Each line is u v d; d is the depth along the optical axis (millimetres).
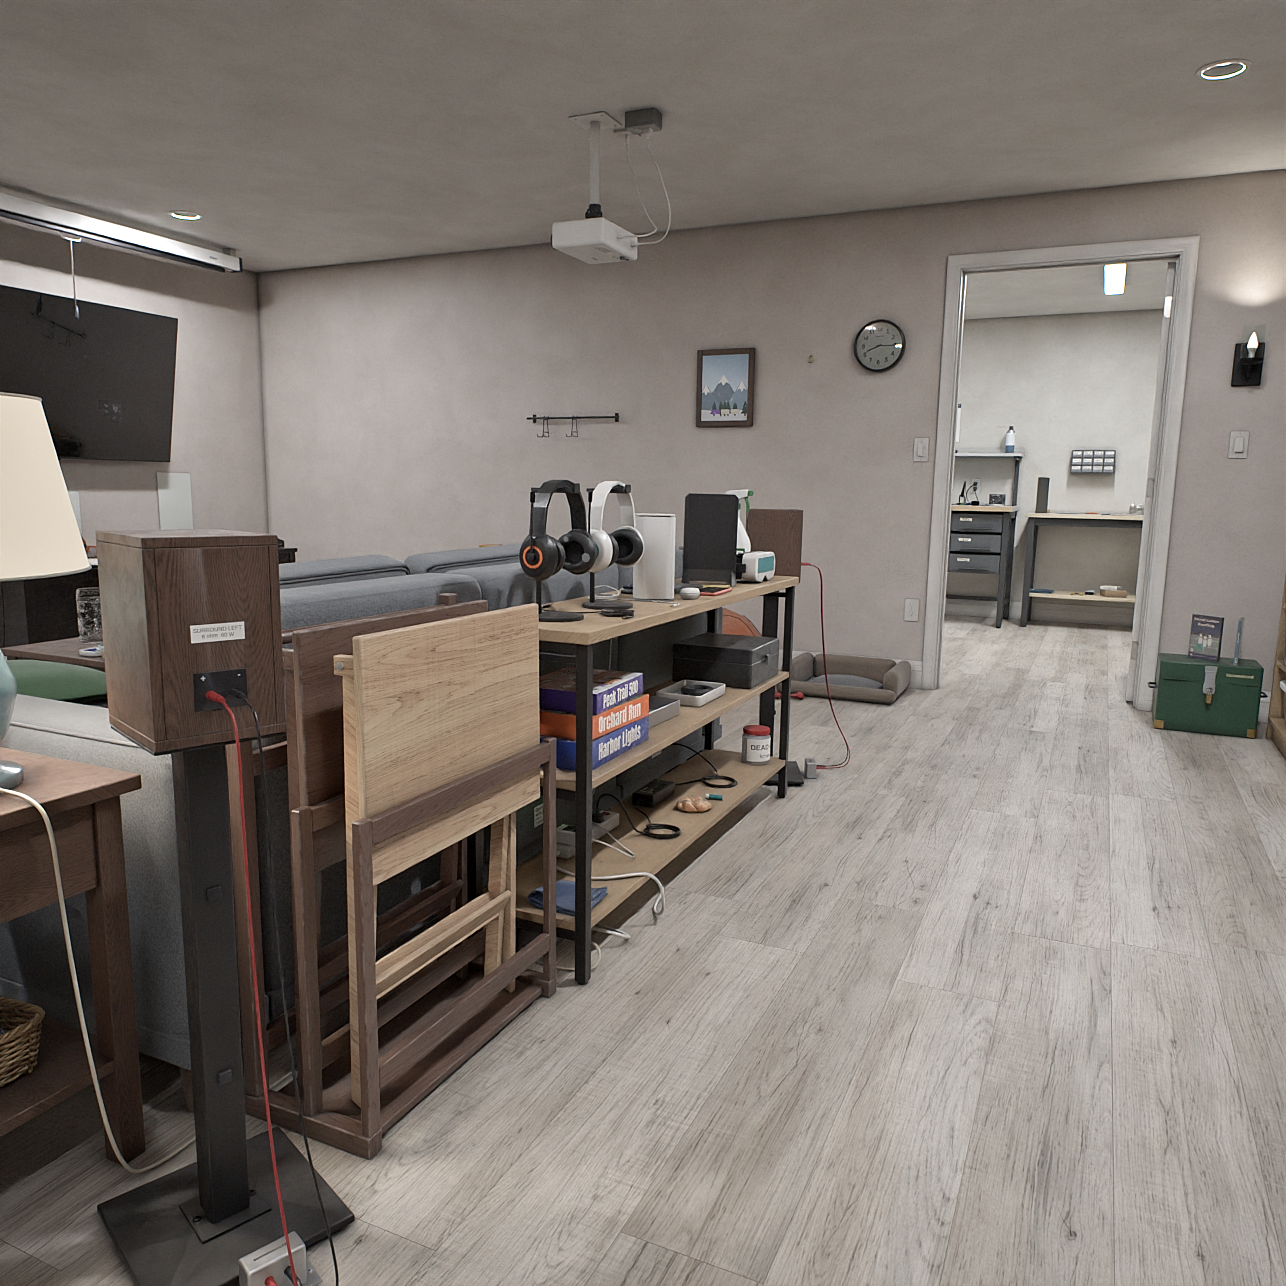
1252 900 2435
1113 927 2270
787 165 4147
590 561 2028
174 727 1106
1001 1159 1471
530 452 5778
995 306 7182
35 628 4473
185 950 1251
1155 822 3007
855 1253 1285
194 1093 1283
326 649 1457
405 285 5982
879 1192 1398
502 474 5880
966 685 5107
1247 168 4087
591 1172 1429
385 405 6169
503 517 5919
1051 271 6029
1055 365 7516
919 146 3893
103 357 5331
